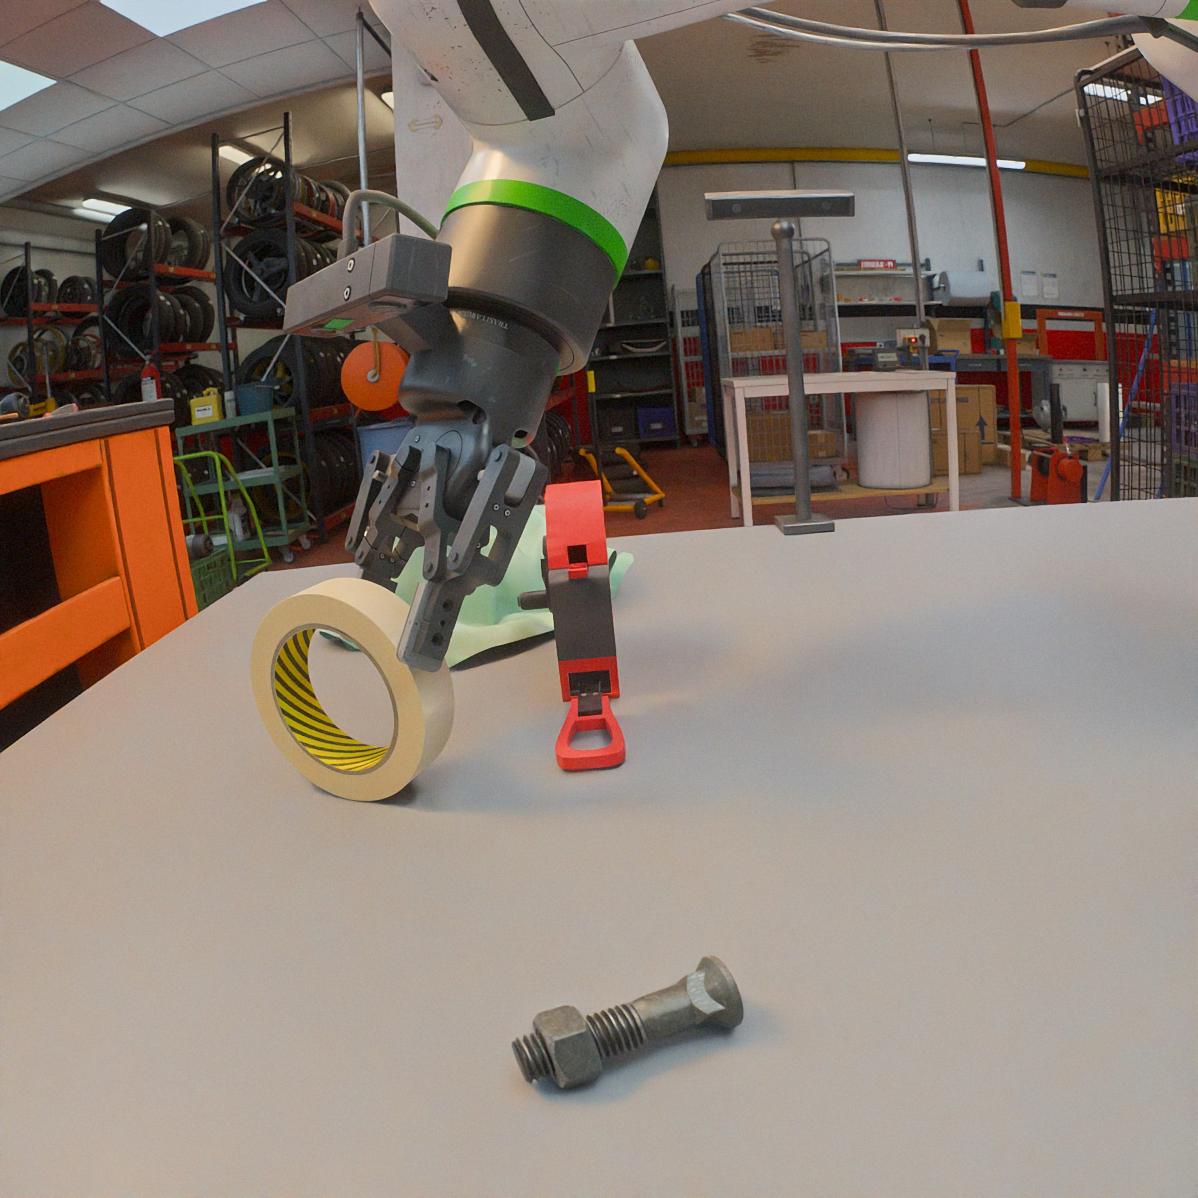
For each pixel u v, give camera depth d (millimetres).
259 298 5113
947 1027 233
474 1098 225
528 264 388
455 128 3192
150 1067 225
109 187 5940
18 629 599
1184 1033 199
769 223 8715
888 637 599
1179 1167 150
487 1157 201
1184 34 282
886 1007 248
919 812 367
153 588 845
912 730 449
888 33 374
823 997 259
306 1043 247
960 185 8527
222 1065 232
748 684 541
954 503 4276
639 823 387
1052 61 4998
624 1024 233
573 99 368
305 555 5087
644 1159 198
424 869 359
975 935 276
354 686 597
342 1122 212
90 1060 222
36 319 6591
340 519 5701
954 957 266
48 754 493
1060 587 672
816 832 363
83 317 7021
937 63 5418
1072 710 443
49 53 2445
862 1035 237
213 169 4704
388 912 327
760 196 870
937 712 467
